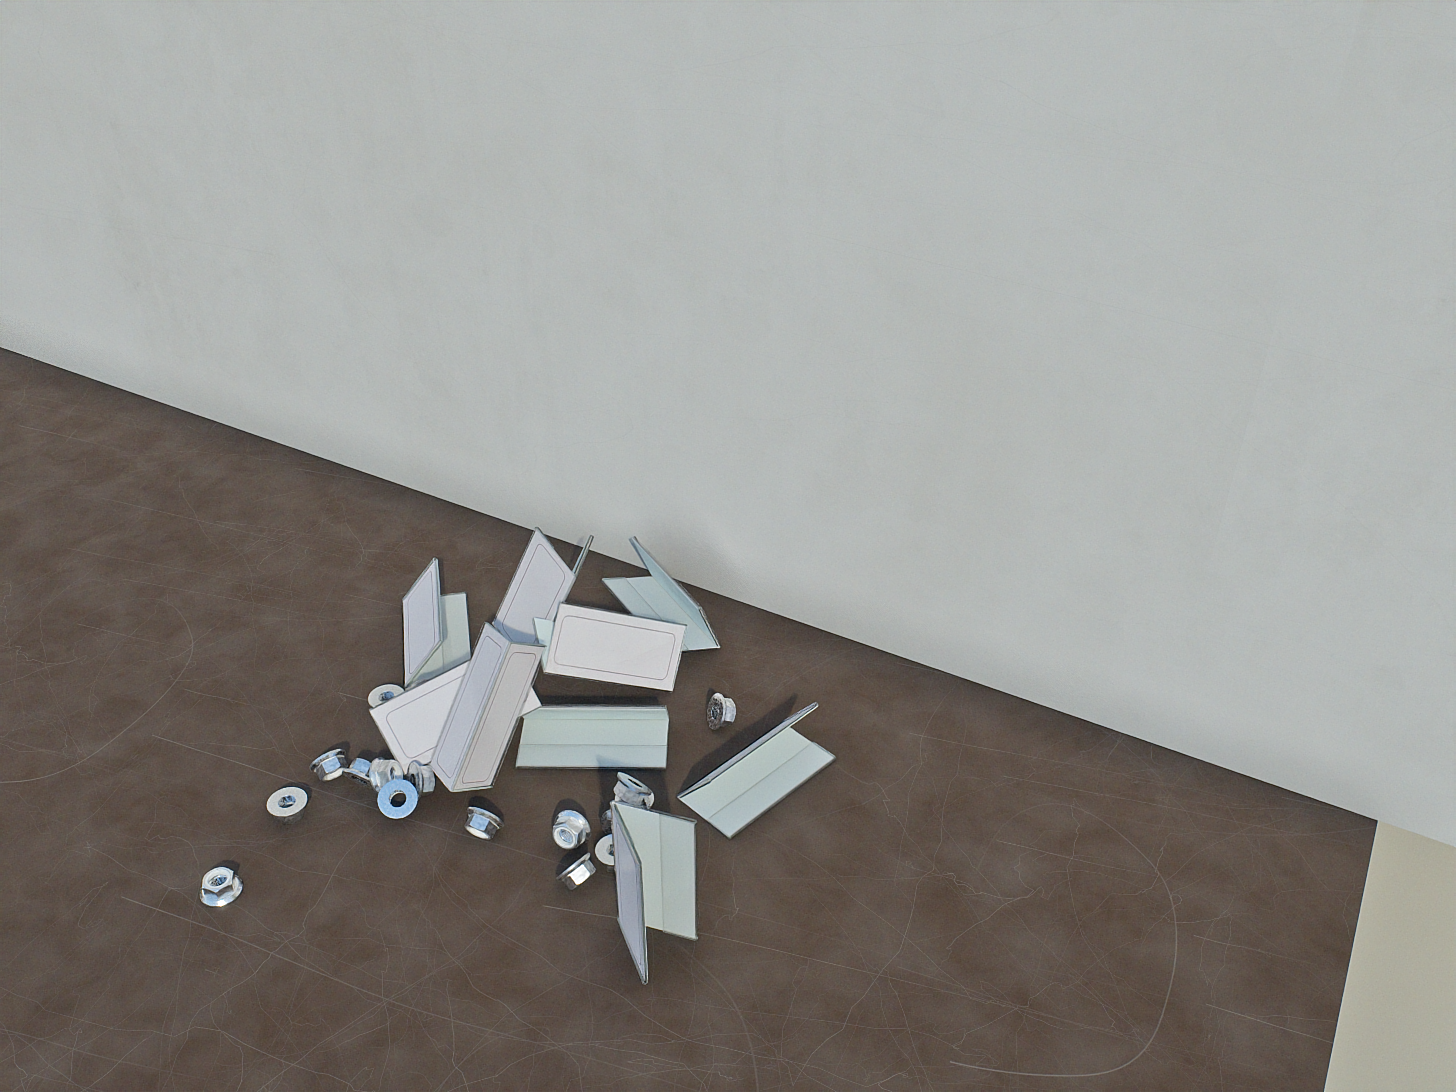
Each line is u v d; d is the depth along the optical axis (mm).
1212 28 665
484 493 1118
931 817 862
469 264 991
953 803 871
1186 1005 750
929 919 797
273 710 938
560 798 873
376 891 811
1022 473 854
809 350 884
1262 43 658
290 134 1010
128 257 1185
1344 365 720
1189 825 857
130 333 1243
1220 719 879
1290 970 769
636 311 937
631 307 938
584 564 1077
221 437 1229
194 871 822
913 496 905
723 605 1035
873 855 836
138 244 1168
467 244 981
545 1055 723
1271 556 800
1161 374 773
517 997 752
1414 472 732
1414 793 837
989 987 759
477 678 855
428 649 950
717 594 1046
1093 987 759
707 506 1002
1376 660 802
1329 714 837
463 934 786
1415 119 643
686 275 900
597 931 788
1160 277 744
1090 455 823
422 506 1141
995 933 789
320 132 994
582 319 965
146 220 1146
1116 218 738
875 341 855
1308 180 680
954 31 728
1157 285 747
